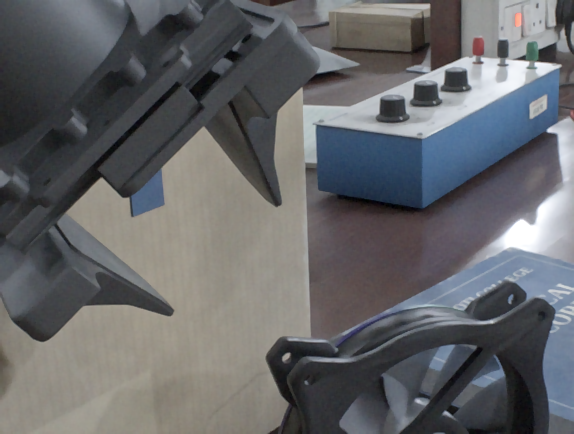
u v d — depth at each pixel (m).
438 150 0.879
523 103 1.013
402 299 0.723
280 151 0.523
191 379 0.505
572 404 0.556
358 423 0.421
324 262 0.792
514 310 0.428
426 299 0.690
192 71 0.262
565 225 0.838
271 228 0.530
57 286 0.258
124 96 0.259
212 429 0.525
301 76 0.268
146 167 0.257
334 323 0.694
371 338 0.413
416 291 0.735
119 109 0.255
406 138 0.862
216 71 0.271
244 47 0.264
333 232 0.850
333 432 0.403
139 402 0.480
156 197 0.463
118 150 0.255
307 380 0.395
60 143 0.263
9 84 0.262
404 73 1.378
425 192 0.872
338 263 0.789
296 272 0.553
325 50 1.545
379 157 0.882
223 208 0.499
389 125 0.889
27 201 0.255
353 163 0.899
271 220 0.528
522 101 1.010
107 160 0.254
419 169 0.863
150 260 0.469
